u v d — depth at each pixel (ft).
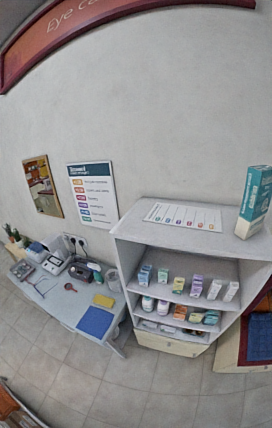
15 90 2.297
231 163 1.699
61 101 2.120
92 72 1.703
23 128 2.758
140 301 2.792
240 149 1.567
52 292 2.991
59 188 3.152
